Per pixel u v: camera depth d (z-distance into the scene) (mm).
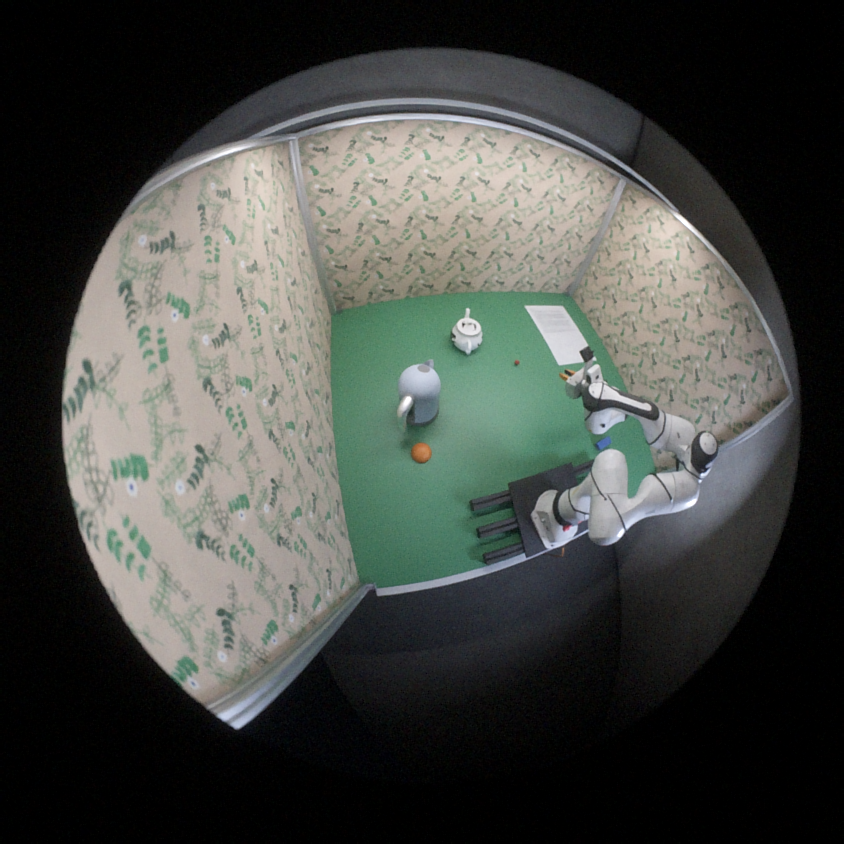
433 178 639
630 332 985
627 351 1047
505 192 718
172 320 154
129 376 90
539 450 957
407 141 454
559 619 1270
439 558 785
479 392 1046
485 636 1244
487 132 420
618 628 1131
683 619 458
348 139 389
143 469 103
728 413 429
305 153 384
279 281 511
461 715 827
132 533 60
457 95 270
